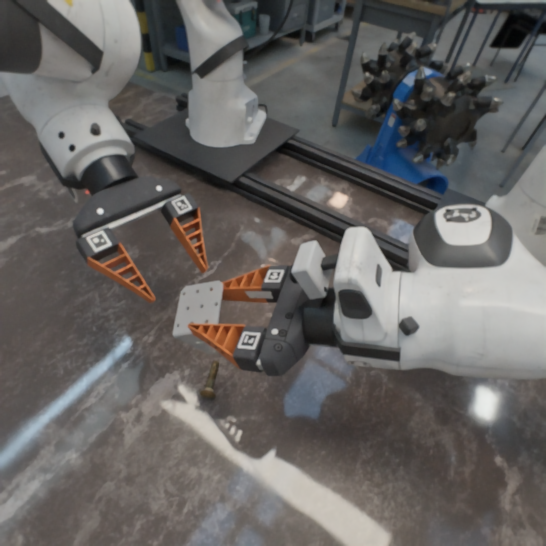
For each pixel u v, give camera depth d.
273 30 3.634
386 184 0.784
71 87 0.363
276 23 3.572
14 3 0.256
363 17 2.257
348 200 0.790
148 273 0.611
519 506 0.425
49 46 0.293
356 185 0.830
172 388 0.485
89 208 0.364
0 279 0.578
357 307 0.268
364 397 0.498
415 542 0.393
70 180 0.387
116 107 0.985
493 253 0.278
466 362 0.260
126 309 0.561
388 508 0.413
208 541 0.379
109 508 0.391
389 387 0.511
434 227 0.312
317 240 0.698
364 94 1.954
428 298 0.273
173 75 3.233
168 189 0.411
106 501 0.395
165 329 0.543
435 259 0.295
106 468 0.416
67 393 0.469
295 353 0.321
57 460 0.417
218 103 0.740
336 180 0.836
